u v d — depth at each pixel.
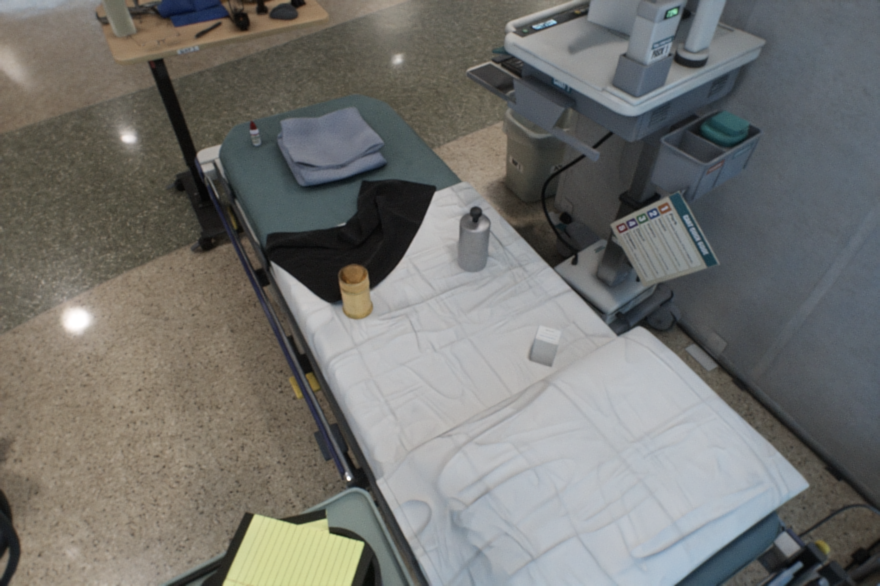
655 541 0.927
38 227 2.620
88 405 1.999
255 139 1.905
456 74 3.640
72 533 1.707
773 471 1.038
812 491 1.820
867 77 1.390
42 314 2.274
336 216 1.686
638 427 1.052
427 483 1.054
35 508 1.756
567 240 2.431
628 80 1.307
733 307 2.014
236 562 0.557
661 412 1.077
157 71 1.979
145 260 2.484
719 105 1.773
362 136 1.865
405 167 1.853
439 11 4.295
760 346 1.970
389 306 1.449
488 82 1.743
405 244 1.601
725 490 0.993
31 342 2.180
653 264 1.646
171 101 2.260
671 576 0.926
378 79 3.585
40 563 1.649
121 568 1.643
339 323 1.410
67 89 3.459
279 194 1.753
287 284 1.513
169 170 2.923
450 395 1.275
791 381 1.909
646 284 1.705
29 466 1.846
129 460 1.864
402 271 1.533
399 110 3.339
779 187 1.697
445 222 1.669
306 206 1.715
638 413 1.073
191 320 2.262
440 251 1.587
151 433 1.930
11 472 1.832
